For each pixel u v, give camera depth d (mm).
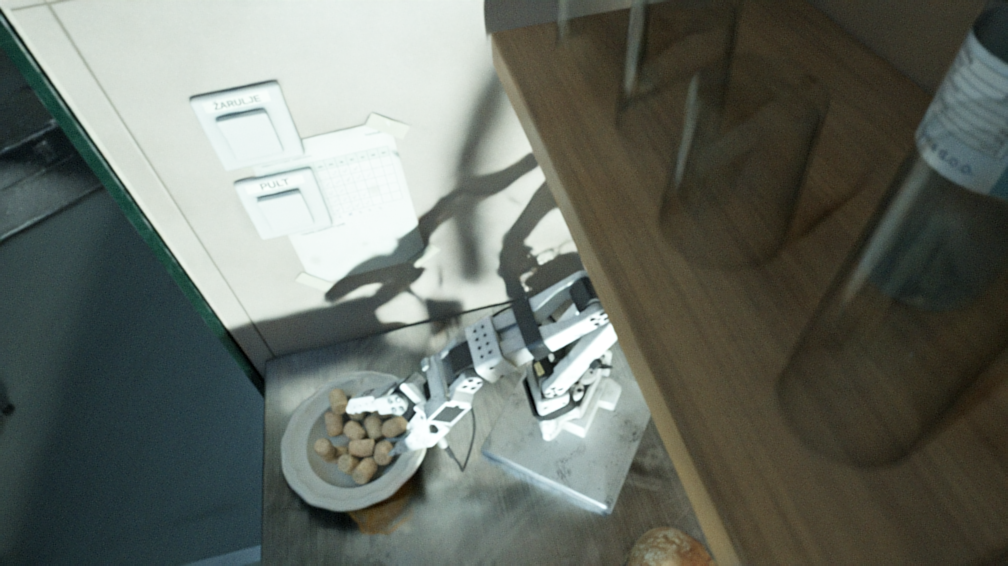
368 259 747
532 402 675
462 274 812
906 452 255
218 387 1880
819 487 249
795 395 277
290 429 725
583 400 676
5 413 1860
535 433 719
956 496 242
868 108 414
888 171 371
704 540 640
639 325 309
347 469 683
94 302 2157
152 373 1933
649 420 736
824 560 230
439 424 593
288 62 543
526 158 690
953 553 228
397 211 701
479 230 758
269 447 749
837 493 247
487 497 688
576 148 408
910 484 247
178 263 681
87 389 1910
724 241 343
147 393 1884
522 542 653
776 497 248
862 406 271
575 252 833
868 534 235
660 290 323
